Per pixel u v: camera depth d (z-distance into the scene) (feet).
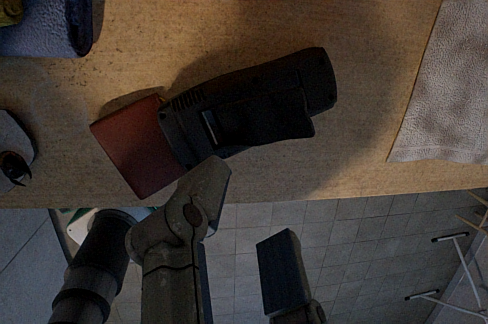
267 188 1.092
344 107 0.996
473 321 6.216
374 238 5.514
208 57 0.843
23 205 0.942
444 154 1.163
